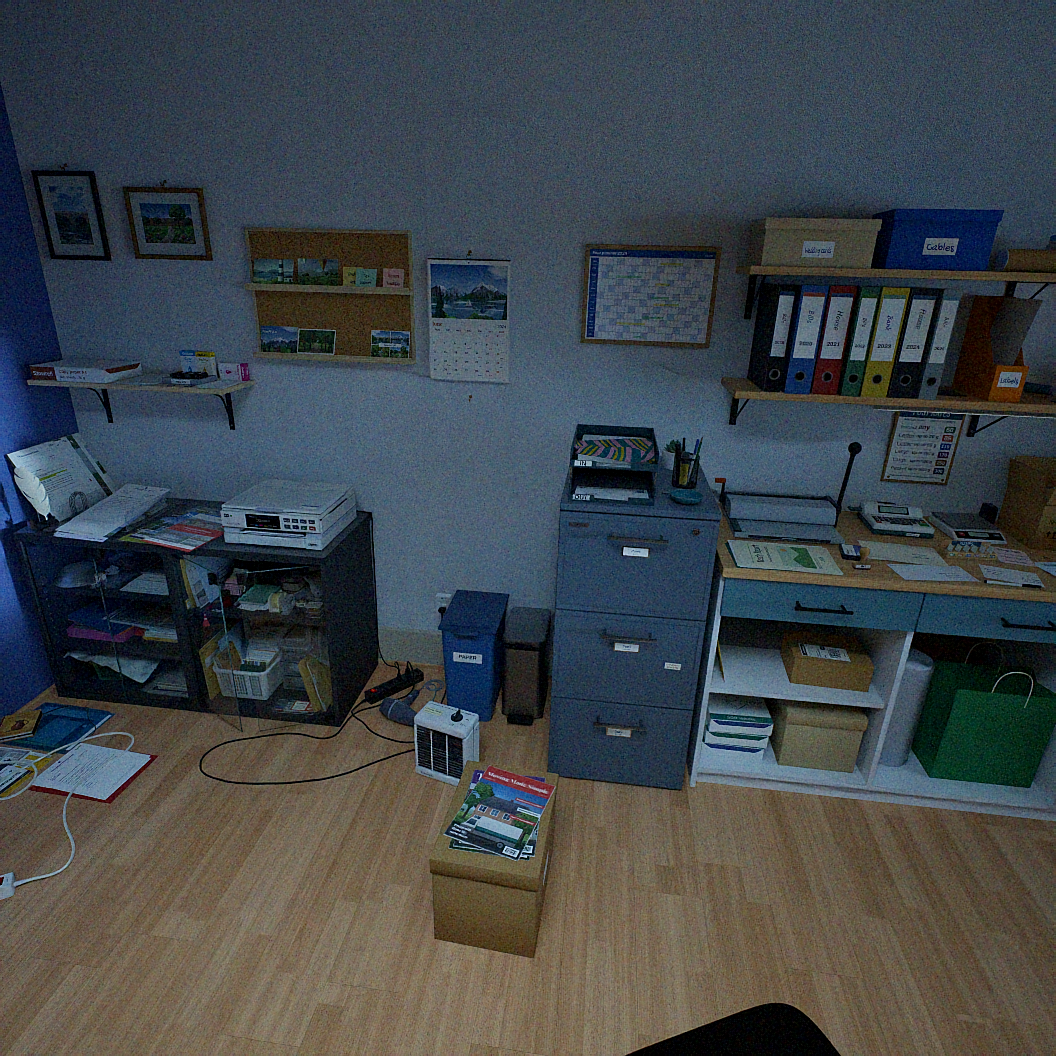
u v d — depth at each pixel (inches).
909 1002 64.69
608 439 85.48
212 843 80.32
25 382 99.43
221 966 66.34
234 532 94.28
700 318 90.98
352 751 96.12
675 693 84.49
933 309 76.75
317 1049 59.54
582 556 79.35
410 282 94.04
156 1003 62.88
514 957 67.95
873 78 79.11
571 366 95.86
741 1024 45.41
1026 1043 61.47
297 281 96.16
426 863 78.39
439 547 109.15
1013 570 78.79
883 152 81.63
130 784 89.01
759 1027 45.26
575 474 87.66
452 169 88.62
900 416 92.11
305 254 94.64
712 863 79.39
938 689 89.49
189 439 108.05
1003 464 92.92
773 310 80.47
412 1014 62.52
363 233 92.58
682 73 81.42
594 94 83.42
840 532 89.19
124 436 109.41
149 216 95.11
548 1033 61.26
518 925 66.56
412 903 73.42
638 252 89.02
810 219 76.68
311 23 84.68
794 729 88.23
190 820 83.54
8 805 85.09
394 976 65.83
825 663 85.54
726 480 98.88
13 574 99.71
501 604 104.18
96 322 102.92
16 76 91.59
